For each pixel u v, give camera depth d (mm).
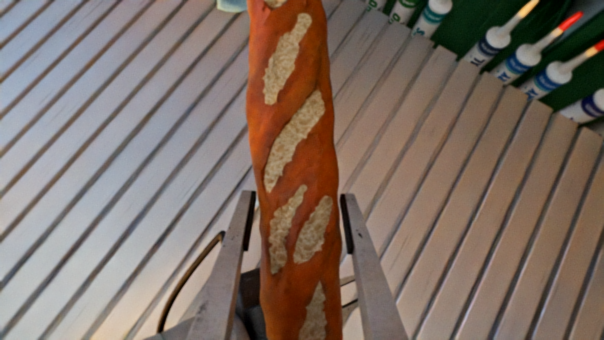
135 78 477
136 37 496
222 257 113
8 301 389
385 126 490
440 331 405
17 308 388
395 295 425
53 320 387
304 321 130
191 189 437
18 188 426
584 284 436
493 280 425
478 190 458
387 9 885
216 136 459
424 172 473
